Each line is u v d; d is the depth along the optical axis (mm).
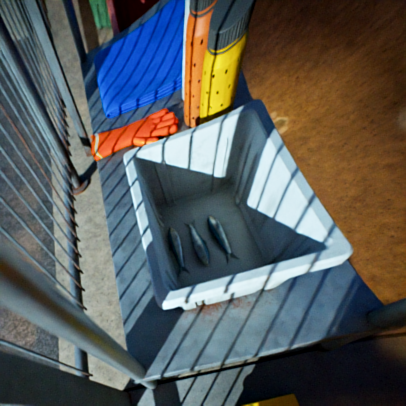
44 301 198
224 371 760
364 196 885
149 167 648
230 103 710
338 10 1196
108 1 1267
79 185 1202
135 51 1053
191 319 602
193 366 559
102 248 1047
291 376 718
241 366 760
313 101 1088
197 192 726
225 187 721
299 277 585
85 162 1289
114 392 632
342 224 862
